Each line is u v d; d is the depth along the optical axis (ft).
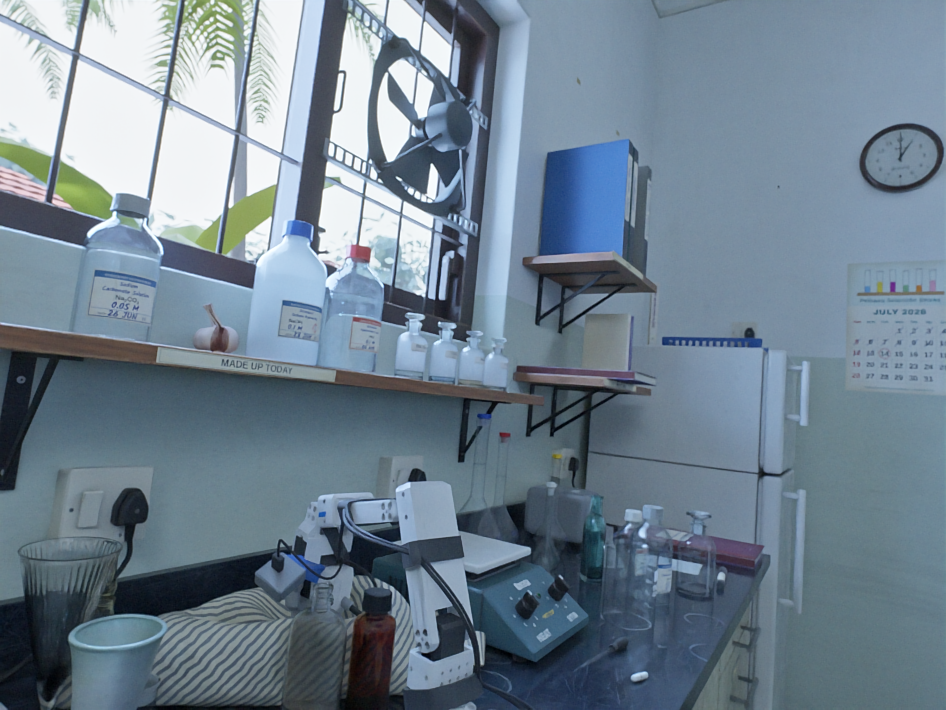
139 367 2.434
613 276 5.382
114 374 2.350
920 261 6.736
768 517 5.407
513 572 2.913
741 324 7.600
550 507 4.772
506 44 5.456
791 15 7.913
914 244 6.793
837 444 6.932
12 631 2.013
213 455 2.732
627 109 7.725
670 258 8.361
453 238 5.206
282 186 3.626
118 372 2.363
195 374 2.649
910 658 6.272
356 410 3.534
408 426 3.958
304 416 3.194
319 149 3.668
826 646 6.698
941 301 6.575
